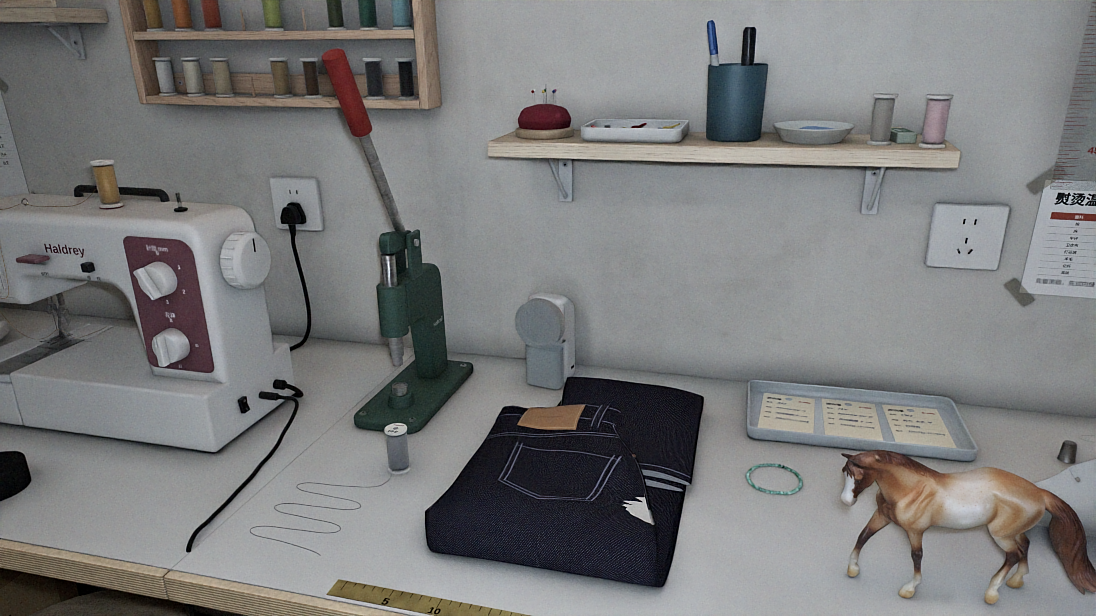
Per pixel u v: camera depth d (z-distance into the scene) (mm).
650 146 960
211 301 964
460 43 1124
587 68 1086
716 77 953
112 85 1311
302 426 1066
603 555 750
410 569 780
